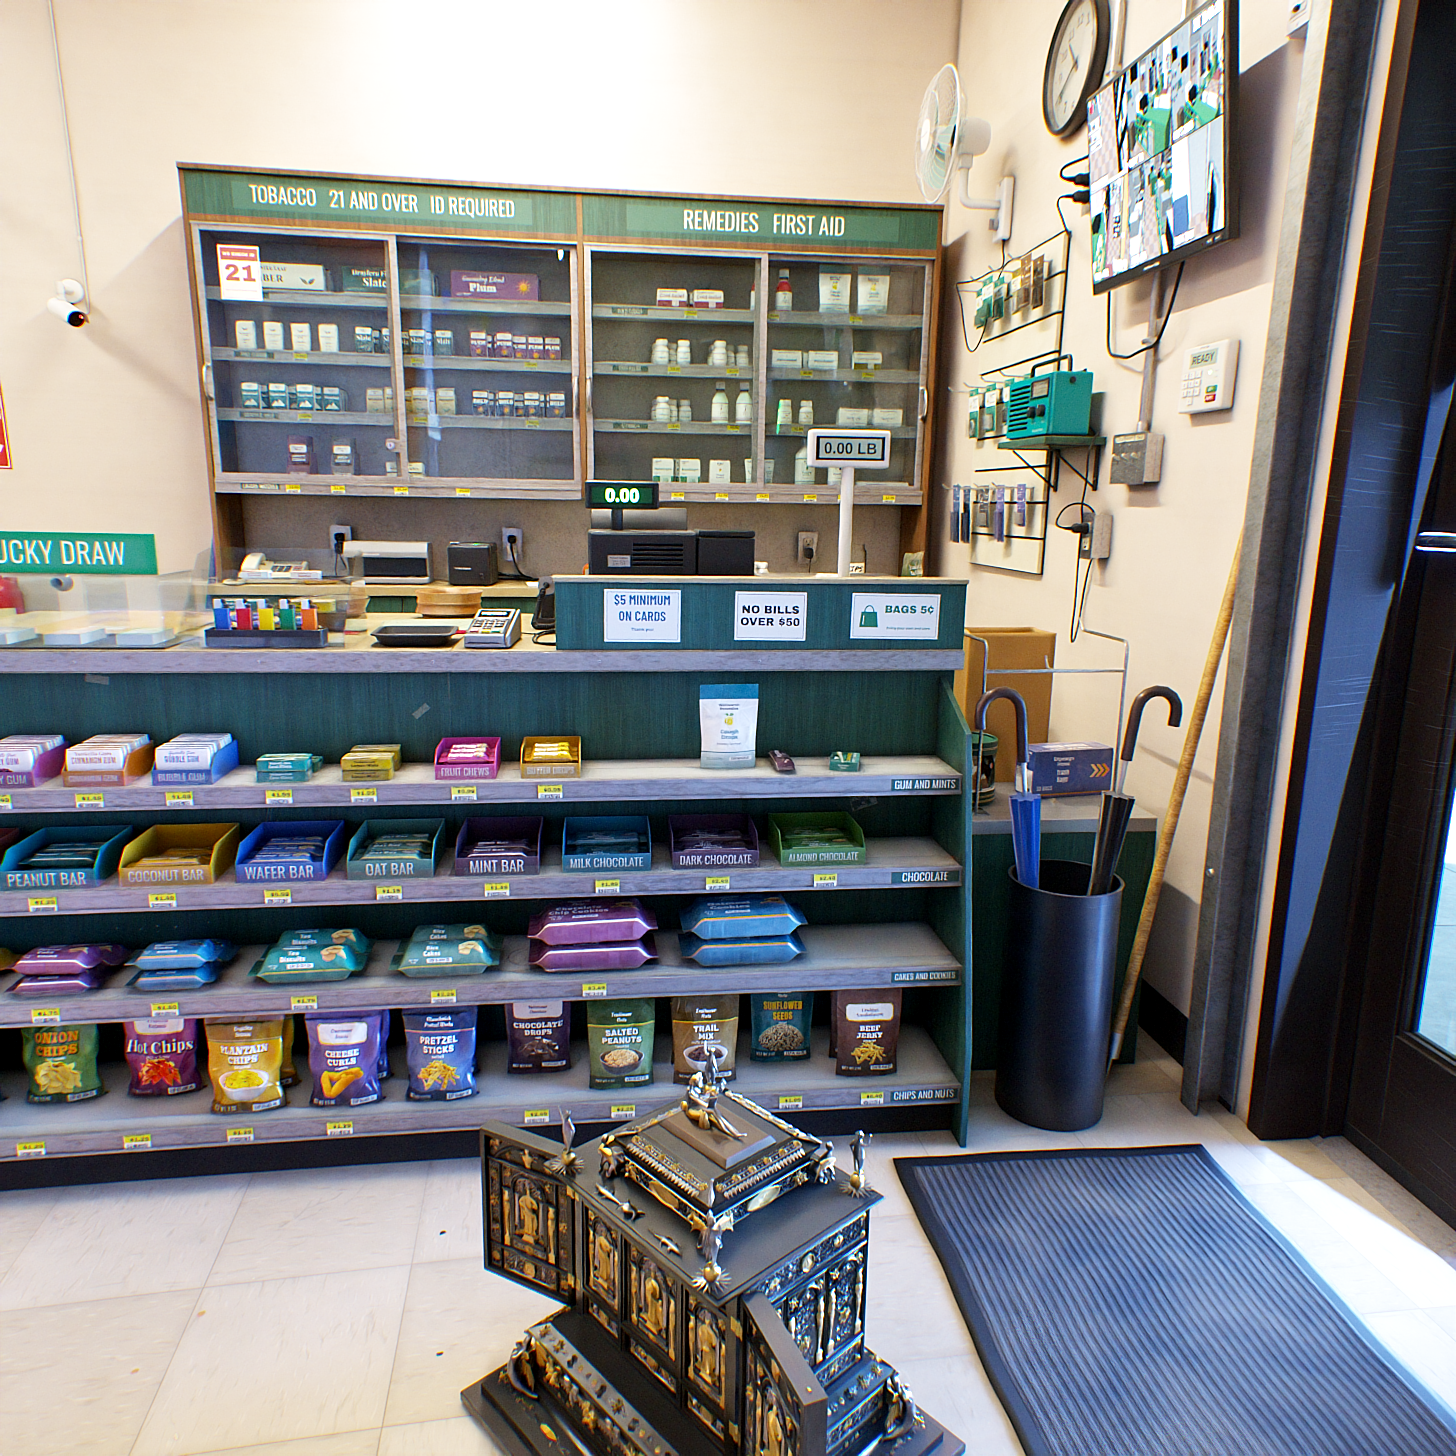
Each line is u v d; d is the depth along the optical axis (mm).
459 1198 1881
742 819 2124
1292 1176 1988
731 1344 1205
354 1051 1920
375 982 1922
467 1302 1643
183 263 3610
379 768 1898
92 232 3562
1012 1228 1818
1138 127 2289
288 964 1890
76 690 1944
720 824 2122
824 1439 1062
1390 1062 1973
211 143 3549
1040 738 2503
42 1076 1932
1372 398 1813
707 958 1984
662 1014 2212
